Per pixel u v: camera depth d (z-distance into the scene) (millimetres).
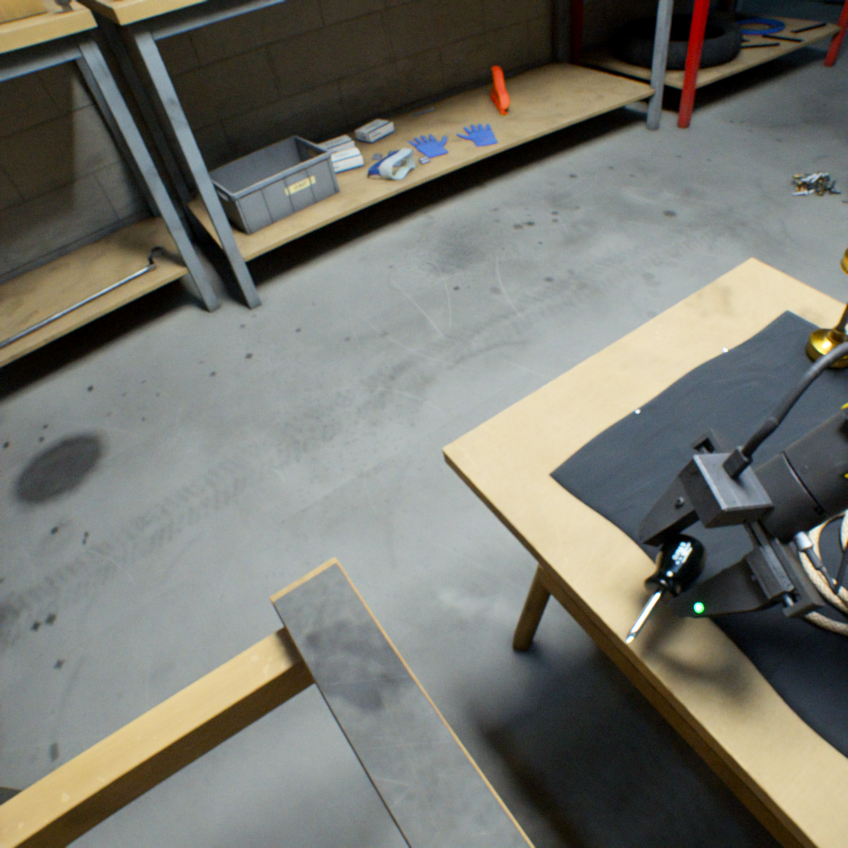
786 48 2495
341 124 2292
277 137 2176
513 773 894
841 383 624
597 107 2201
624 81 2381
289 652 505
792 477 360
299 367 1625
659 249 1796
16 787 956
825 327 689
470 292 1755
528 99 2338
